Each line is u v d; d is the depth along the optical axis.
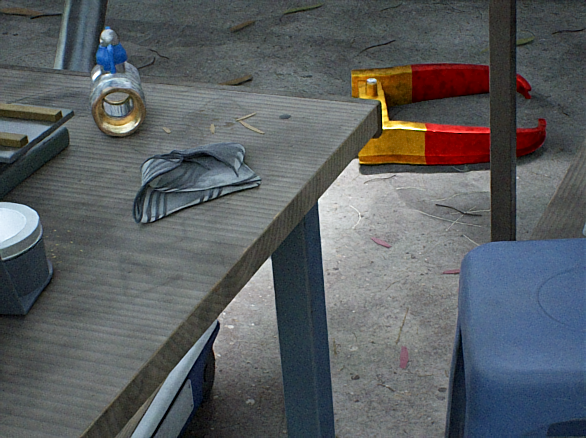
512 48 1.900
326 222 2.648
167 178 0.930
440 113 3.068
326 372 1.141
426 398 2.113
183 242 0.871
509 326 1.440
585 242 1.587
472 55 3.367
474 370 1.393
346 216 2.664
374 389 2.144
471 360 1.405
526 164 2.808
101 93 1.003
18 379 0.746
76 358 0.760
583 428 1.749
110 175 0.967
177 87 1.105
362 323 2.317
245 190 0.931
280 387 2.167
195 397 2.031
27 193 0.951
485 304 1.482
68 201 0.935
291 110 1.047
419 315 2.326
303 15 3.715
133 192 0.940
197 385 2.037
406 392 2.130
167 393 1.928
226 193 0.924
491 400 1.380
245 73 3.369
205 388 2.127
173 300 0.808
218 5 3.839
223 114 1.049
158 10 3.838
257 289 2.442
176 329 0.780
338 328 2.308
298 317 1.099
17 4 3.977
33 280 0.817
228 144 0.961
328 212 2.684
